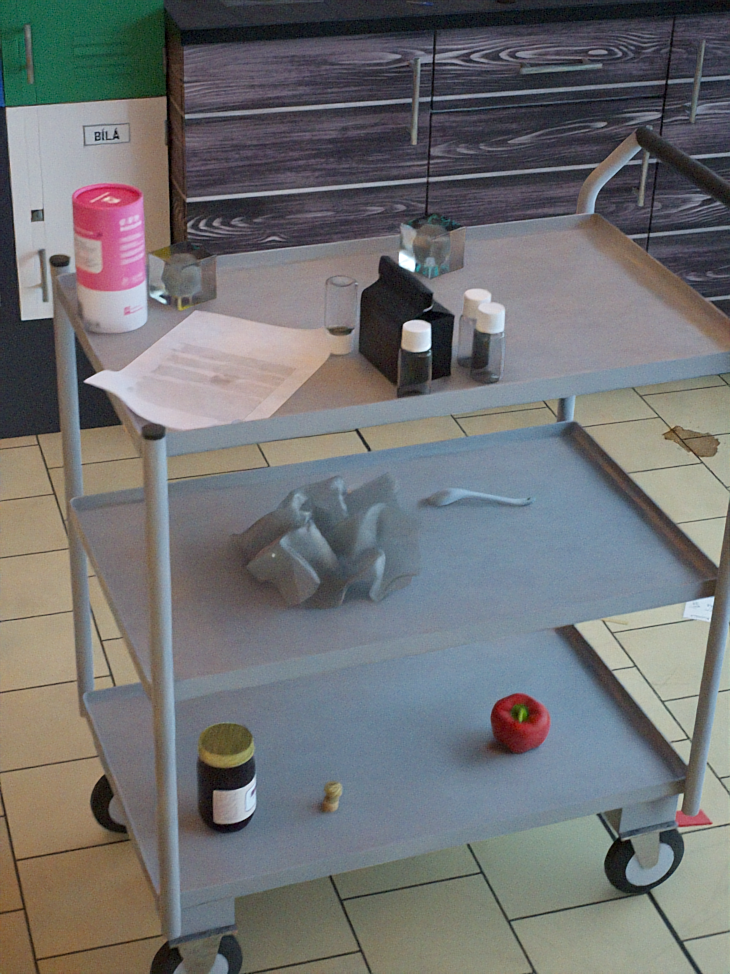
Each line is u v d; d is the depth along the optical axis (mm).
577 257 2419
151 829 2388
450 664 2728
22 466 3648
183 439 1933
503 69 3482
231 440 1955
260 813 2422
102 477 3619
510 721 2514
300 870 2311
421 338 2003
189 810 2423
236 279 2325
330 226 3540
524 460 2607
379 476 2555
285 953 2501
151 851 2351
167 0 3376
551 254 2426
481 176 3584
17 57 3308
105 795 2642
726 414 3930
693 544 2388
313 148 3446
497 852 2692
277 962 2486
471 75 3469
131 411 2005
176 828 2175
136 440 1935
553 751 2554
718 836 2737
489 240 2462
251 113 3374
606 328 2228
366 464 2580
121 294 2151
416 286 2043
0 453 3691
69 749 2873
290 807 2434
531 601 2291
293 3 3382
